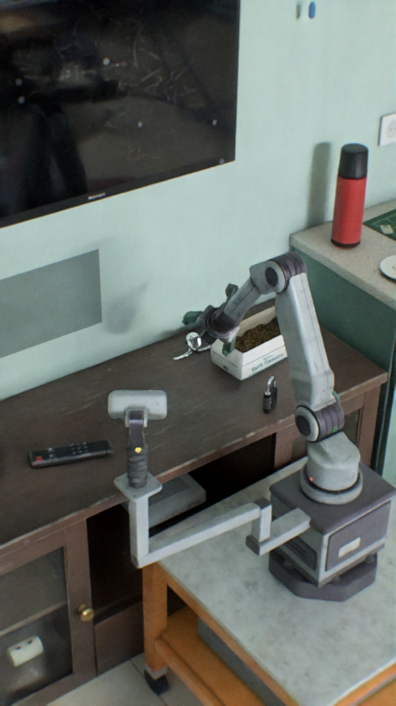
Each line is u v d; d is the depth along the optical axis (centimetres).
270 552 219.2
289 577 214.7
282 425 242.7
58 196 219.0
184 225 255.2
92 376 254.6
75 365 255.8
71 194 220.7
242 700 226.0
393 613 212.0
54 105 208.2
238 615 210.9
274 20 241.8
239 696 226.8
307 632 207.7
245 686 229.0
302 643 205.4
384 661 202.1
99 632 240.5
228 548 226.2
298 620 210.1
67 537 218.9
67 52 204.4
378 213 288.7
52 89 206.3
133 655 252.6
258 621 209.8
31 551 214.5
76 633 235.8
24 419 240.5
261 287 205.1
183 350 264.3
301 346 200.2
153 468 227.2
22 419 240.5
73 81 208.2
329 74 259.9
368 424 265.4
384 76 271.6
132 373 255.9
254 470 258.1
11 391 247.8
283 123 258.5
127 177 227.3
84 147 217.1
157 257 254.9
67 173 217.6
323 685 197.3
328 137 270.1
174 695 253.0
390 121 279.7
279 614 211.3
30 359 246.6
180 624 242.9
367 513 208.2
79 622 234.5
